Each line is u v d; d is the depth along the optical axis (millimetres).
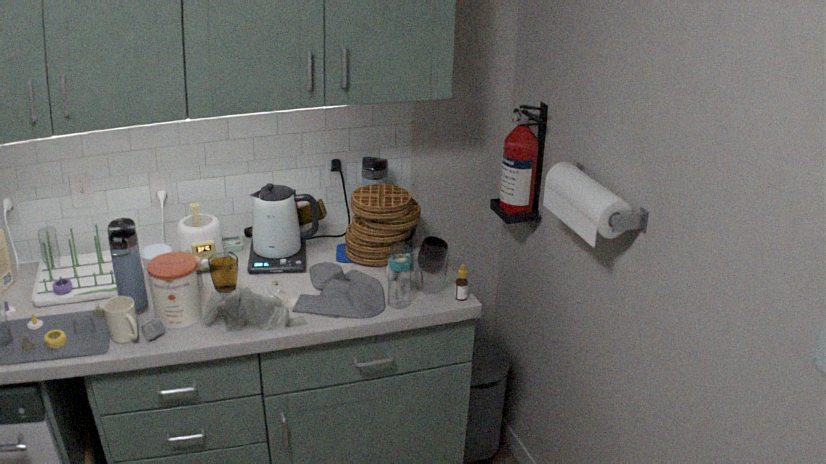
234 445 1984
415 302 2026
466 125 2459
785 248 1373
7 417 1686
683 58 1607
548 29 2177
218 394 1897
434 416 2175
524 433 2682
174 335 1836
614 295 2022
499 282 2753
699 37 1540
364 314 1954
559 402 2397
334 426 2068
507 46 2385
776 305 1412
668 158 1720
